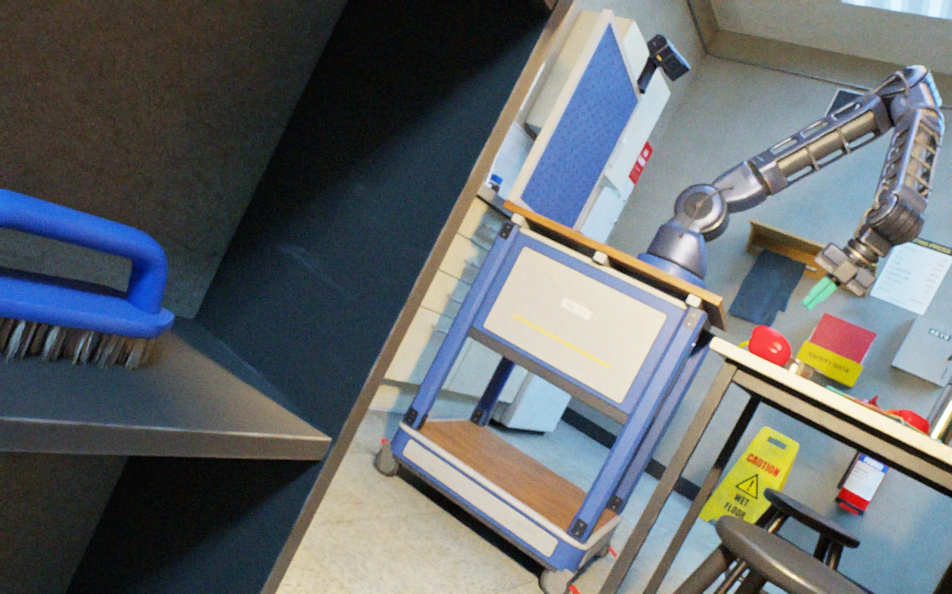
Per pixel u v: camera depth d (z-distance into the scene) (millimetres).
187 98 508
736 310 3947
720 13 4290
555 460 3144
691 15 4090
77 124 456
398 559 1407
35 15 411
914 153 1348
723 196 1694
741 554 1020
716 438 3946
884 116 1561
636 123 3494
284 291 539
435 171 482
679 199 1736
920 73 1499
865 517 3475
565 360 1686
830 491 3583
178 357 481
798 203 3977
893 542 3389
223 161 554
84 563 606
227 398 452
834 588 1014
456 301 2340
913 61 3753
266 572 487
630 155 3598
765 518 2091
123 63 462
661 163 4490
